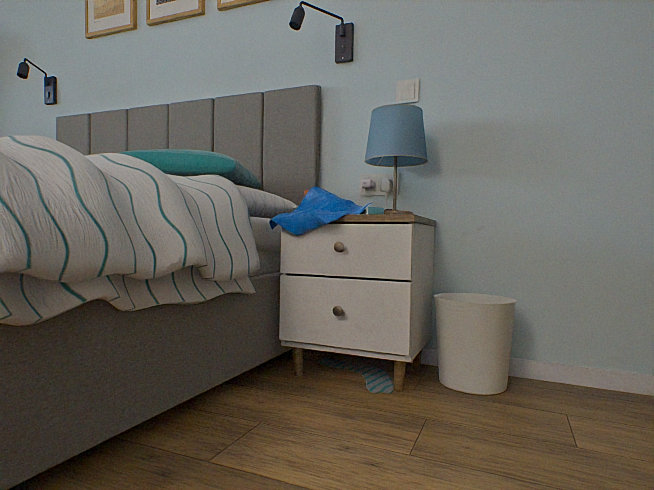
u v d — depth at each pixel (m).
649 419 1.132
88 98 2.232
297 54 1.766
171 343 0.984
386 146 1.375
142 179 0.898
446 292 1.544
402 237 1.220
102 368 0.821
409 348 1.217
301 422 1.053
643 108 1.318
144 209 0.857
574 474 0.852
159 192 0.898
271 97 1.754
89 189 0.729
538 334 1.432
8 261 0.566
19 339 0.684
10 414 0.676
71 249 0.668
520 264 1.450
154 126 1.995
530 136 1.435
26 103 2.415
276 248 1.474
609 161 1.351
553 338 1.415
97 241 0.708
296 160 1.713
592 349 1.374
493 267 1.483
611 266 1.352
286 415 1.093
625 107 1.335
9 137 0.781
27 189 0.633
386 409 1.144
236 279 1.163
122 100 2.142
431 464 0.872
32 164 0.709
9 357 0.671
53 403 0.737
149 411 0.931
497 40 1.473
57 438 0.746
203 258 0.925
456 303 1.274
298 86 1.766
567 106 1.394
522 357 1.451
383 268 1.242
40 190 0.660
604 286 1.359
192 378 1.053
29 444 0.704
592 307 1.372
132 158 0.955
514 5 1.452
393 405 1.173
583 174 1.378
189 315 1.037
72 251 0.670
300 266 1.346
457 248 1.528
